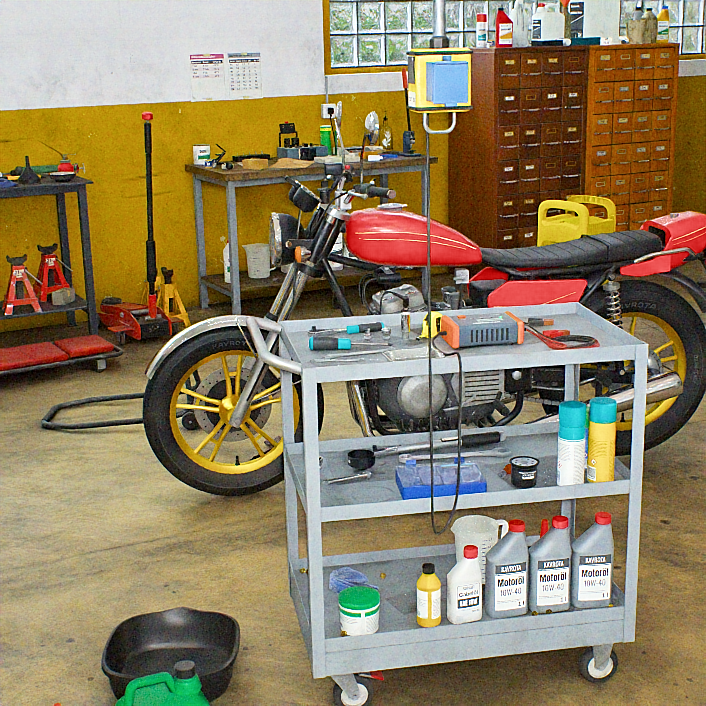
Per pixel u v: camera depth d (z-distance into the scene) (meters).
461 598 2.835
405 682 2.976
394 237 3.928
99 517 4.036
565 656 3.082
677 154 8.695
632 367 4.270
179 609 3.174
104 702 2.917
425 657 2.798
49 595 3.481
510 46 7.249
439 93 2.214
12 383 5.621
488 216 7.402
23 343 6.350
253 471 4.162
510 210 7.421
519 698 2.894
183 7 6.684
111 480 4.369
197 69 6.804
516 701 2.882
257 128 7.064
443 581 3.075
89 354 5.774
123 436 4.845
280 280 6.832
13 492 4.275
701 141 8.779
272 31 6.971
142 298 6.866
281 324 2.943
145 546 3.800
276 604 3.396
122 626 3.099
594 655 2.918
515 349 2.781
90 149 6.613
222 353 4.044
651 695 2.894
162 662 3.087
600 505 4.044
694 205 8.890
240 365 4.080
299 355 2.771
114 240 6.798
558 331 2.887
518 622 2.818
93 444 4.758
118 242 6.812
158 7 6.616
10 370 5.505
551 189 7.538
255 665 3.072
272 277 6.920
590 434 2.808
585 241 4.219
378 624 2.860
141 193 6.812
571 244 4.223
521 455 3.029
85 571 3.632
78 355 5.743
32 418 5.099
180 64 6.750
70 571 3.634
